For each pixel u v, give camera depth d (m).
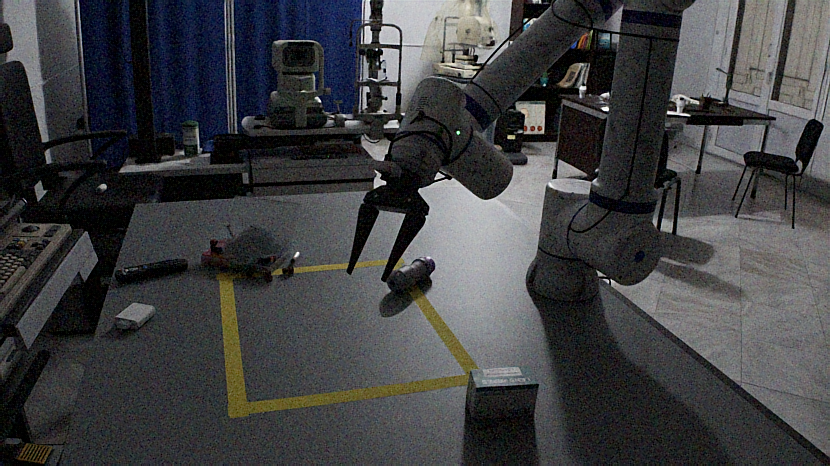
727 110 5.057
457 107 1.121
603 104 4.795
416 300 1.537
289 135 3.278
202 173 3.104
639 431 1.083
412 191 1.053
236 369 1.213
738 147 6.389
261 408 1.102
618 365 1.292
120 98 3.549
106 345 1.255
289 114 3.231
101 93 3.444
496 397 1.093
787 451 1.019
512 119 5.815
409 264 1.739
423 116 1.079
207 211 2.062
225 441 1.010
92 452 0.948
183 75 3.900
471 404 1.113
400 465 0.985
